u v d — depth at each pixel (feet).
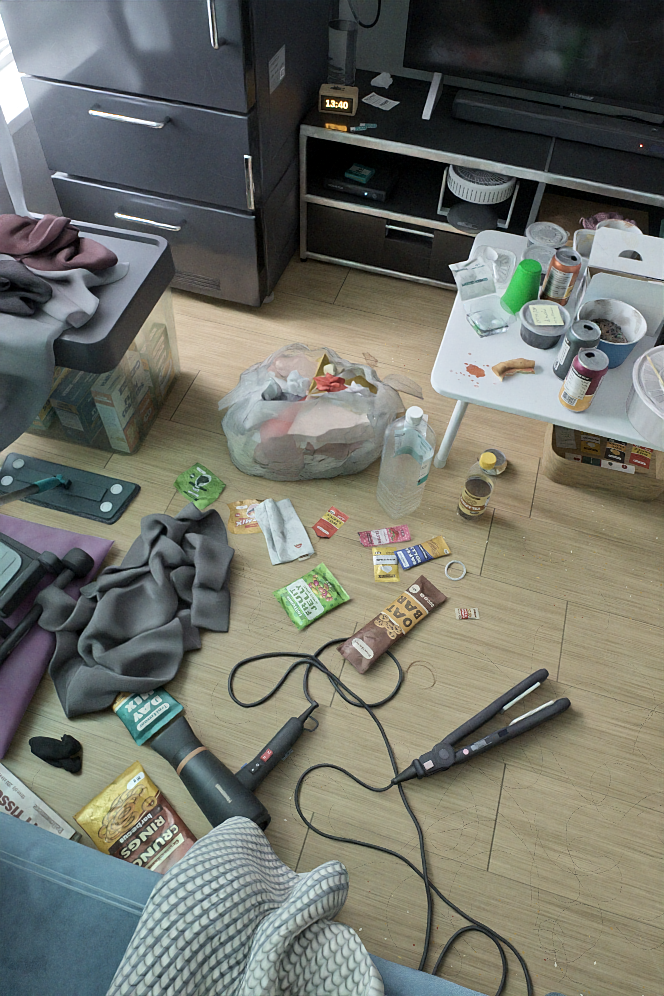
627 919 3.675
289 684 4.378
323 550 4.958
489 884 3.757
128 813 3.833
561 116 5.634
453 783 4.061
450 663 4.495
